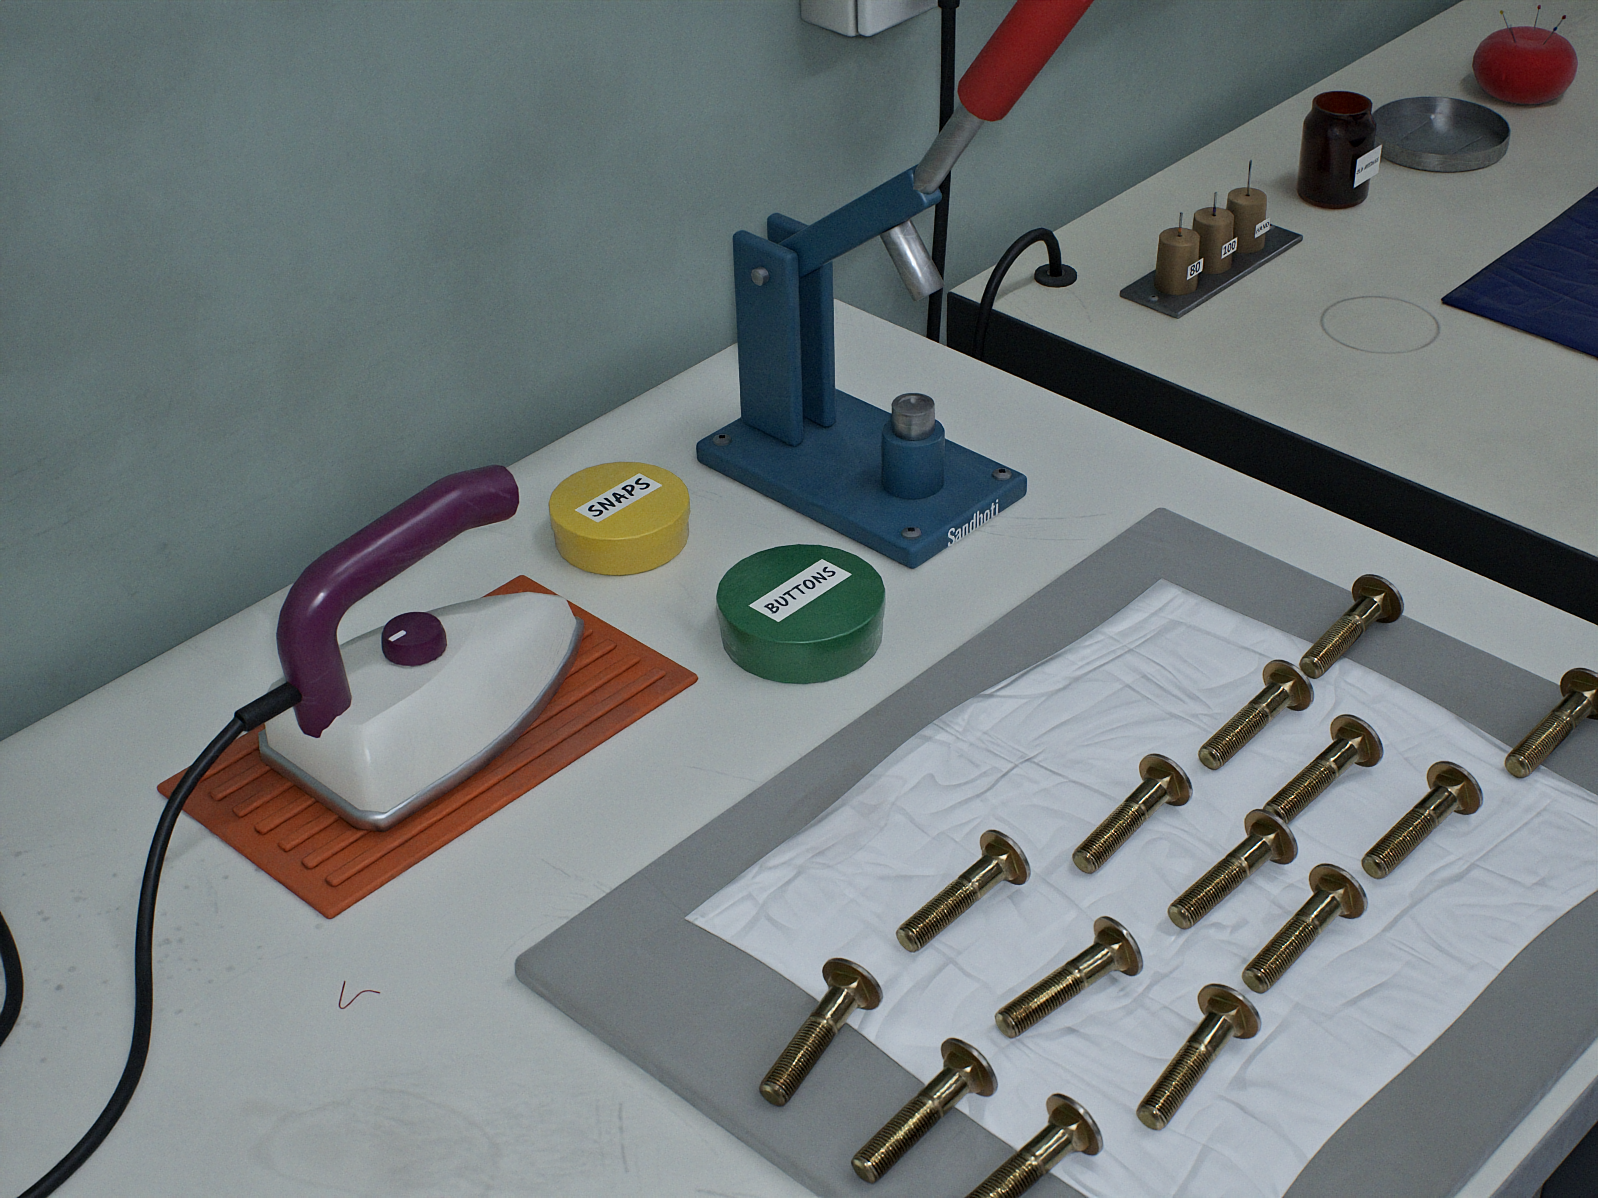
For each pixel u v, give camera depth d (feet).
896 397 3.435
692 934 2.746
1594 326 4.140
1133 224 4.515
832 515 3.454
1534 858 2.807
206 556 3.355
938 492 3.479
